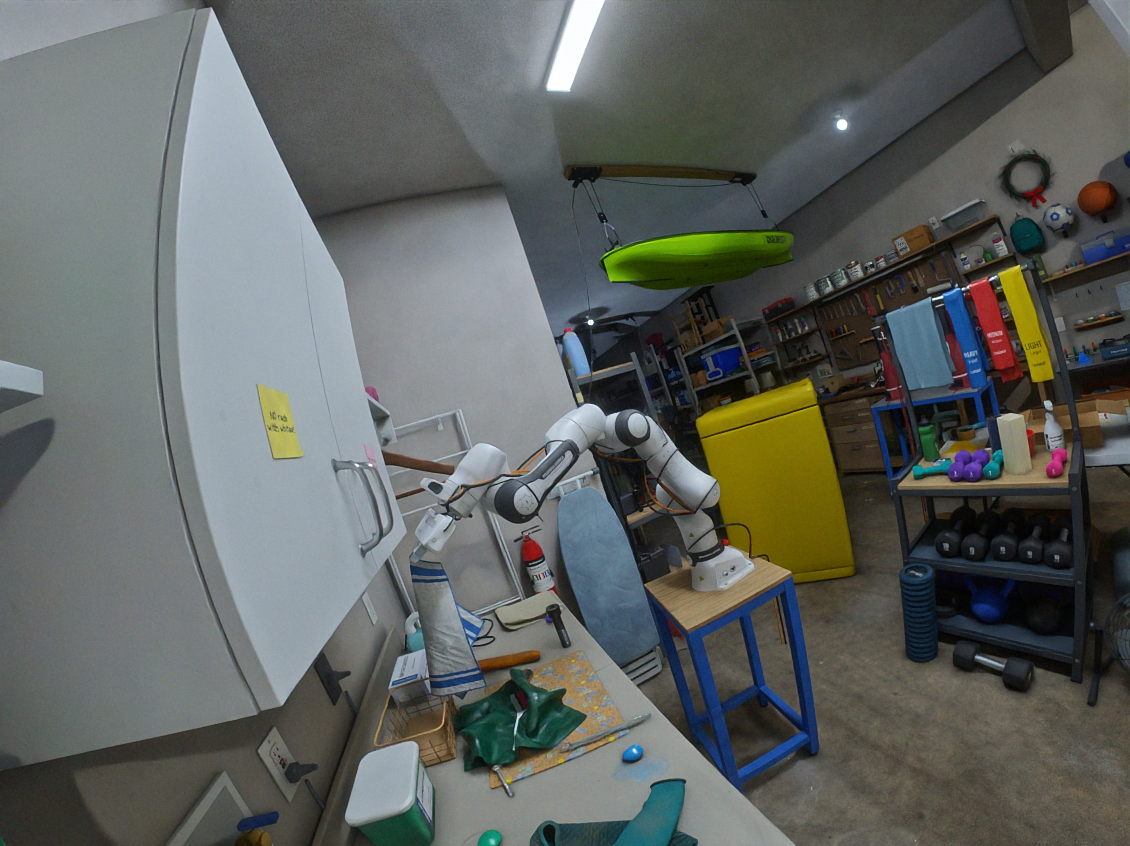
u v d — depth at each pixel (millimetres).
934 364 1184
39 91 137
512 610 1293
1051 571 691
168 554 159
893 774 717
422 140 1506
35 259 138
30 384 111
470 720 677
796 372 4427
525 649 1000
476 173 1894
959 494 994
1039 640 721
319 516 361
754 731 1176
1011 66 1313
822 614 1717
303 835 330
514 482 777
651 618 1785
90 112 158
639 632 1754
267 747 375
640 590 1787
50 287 143
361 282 1733
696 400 5571
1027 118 1380
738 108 1832
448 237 1914
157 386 171
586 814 406
